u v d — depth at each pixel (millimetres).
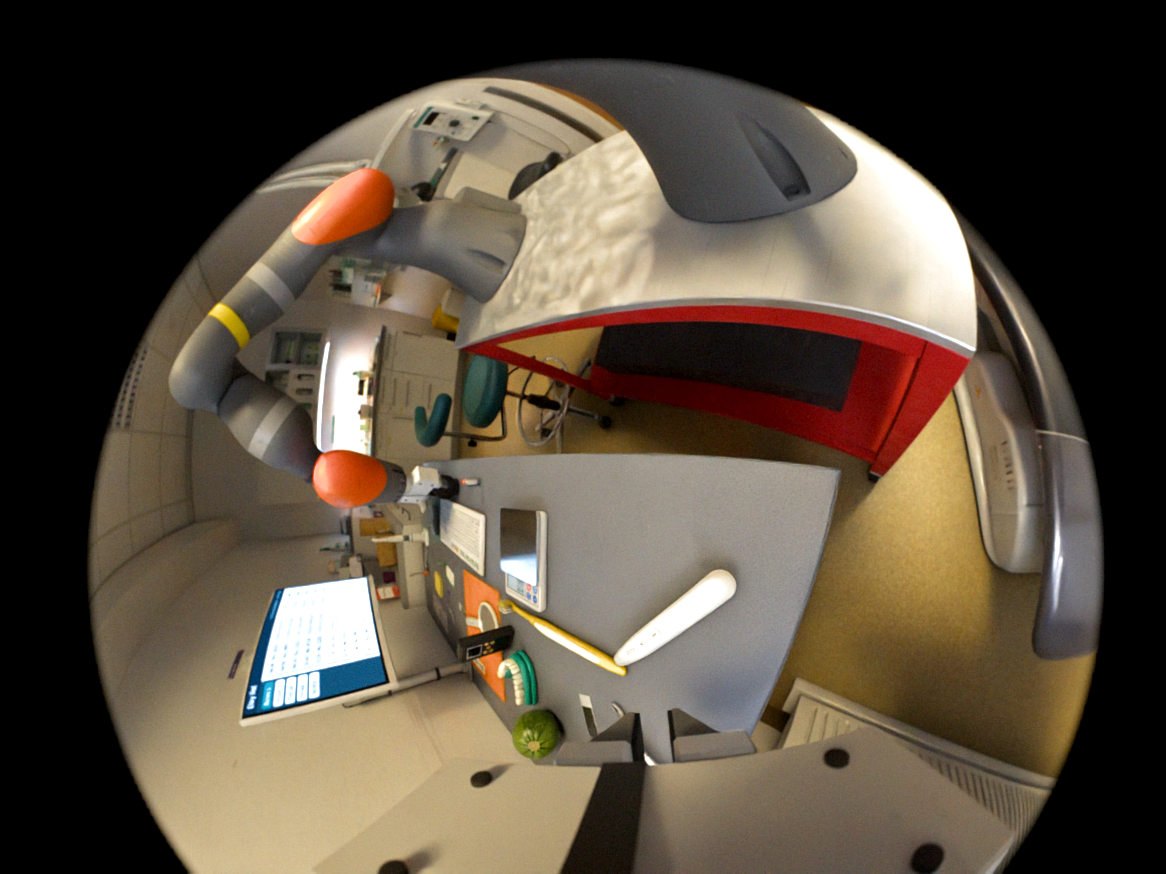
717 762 60
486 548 637
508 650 620
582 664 424
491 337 533
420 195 645
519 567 481
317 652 473
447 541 838
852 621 684
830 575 723
